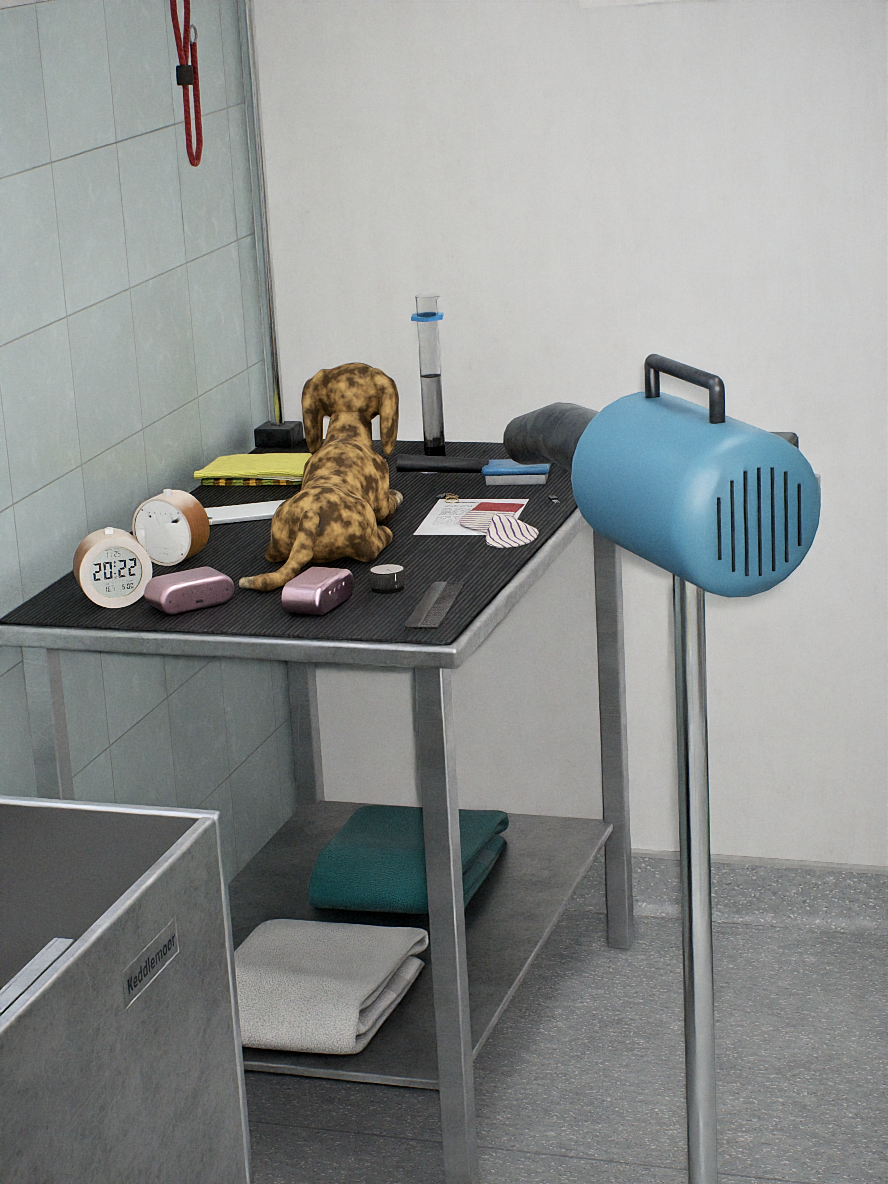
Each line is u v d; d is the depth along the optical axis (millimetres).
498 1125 3315
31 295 3085
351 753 4020
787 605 3719
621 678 3687
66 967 1721
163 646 2877
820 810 3804
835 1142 3226
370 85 3668
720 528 2369
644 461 2444
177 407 3534
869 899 3821
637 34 3526
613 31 3535
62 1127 1722
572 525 3246
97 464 3287
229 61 3668
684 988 2685
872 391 3581
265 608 2939
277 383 3709
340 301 3787
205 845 1952
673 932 3864
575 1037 3545
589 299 3667
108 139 3280
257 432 3719
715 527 2371
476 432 3785
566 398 3725
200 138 3285
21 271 3056
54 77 3121
